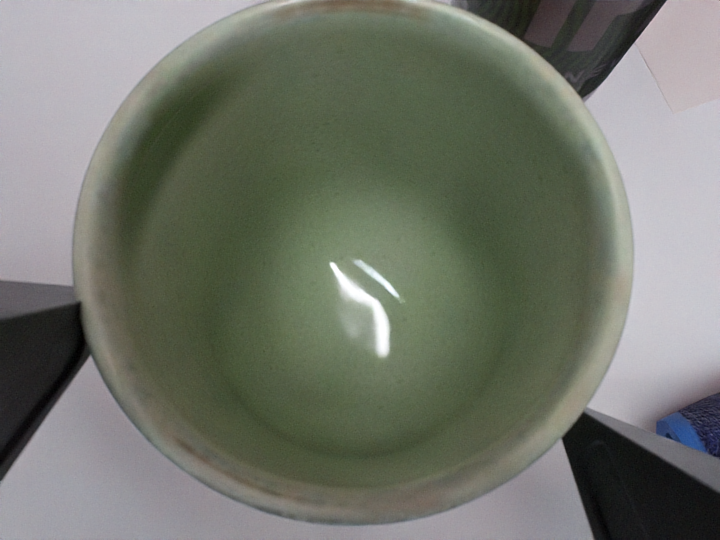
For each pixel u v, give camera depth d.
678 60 0.210
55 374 0.081
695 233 0.197
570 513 0.178
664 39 0.212
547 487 0.180
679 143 0.204
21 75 0.210
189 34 0.213
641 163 0.202
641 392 0.186
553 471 0.181
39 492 0.180
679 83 0.208
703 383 0.186
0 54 0.211
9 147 0.204
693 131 0.205
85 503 0.179
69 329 0.080
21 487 0.180
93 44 0.212
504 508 0.179
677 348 0.189
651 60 0.210
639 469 0.080
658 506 0.075
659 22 0.214
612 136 0.204
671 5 0.215
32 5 0.216
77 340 0.086
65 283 0.193
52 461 0.182
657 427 0.168
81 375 0.187
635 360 0.188
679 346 0.189
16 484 0.180
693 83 0.208
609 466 0.089
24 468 0.181
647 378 0.187
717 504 0.065
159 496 0.179
